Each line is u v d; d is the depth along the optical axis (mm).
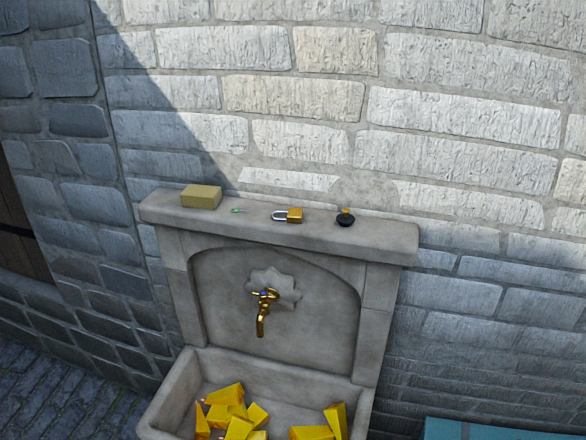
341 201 1079
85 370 2206
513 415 1356
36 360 2241
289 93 954
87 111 1149
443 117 876
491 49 765
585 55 702
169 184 1218
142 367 1914
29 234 1731
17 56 1113
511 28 727
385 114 914
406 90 870
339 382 1356
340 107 937
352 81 895
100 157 1234
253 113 1013
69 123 1197
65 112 1177
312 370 1395
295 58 905
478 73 800
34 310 2002
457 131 883
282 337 1354
